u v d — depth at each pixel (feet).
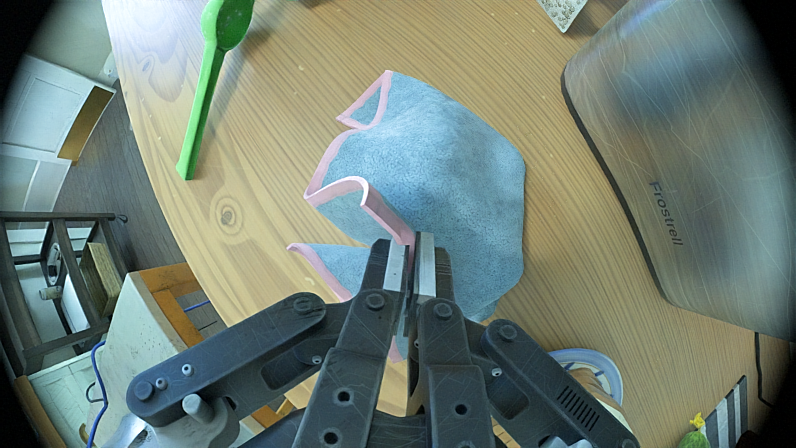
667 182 0.380
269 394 0.204
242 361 0.167
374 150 0.479
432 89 0.565
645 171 0.430
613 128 0.458
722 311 0.338
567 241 0.621
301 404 0.683
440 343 0.211
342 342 0.200
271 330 0.197
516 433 0.197
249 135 0.660
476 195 0.484
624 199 0.554
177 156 0.679
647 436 0.616
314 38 0.639
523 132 0.617
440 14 0.614
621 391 0.557
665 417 0.608
